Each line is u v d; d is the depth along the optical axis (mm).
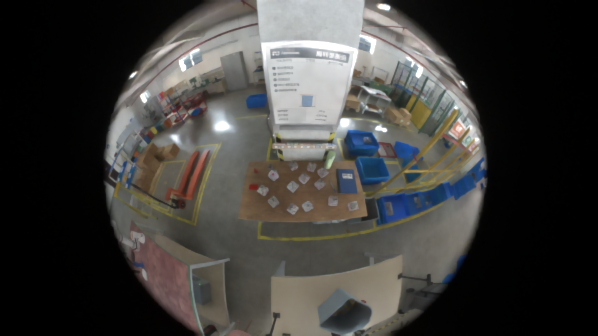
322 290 593
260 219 912
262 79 4147
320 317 356
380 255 926
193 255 1022
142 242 424
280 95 612
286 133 901
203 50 2356
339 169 1144
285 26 274
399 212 1389
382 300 429
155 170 1854
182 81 3211
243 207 961
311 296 568
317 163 1199
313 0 135
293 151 1091
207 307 578
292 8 183
